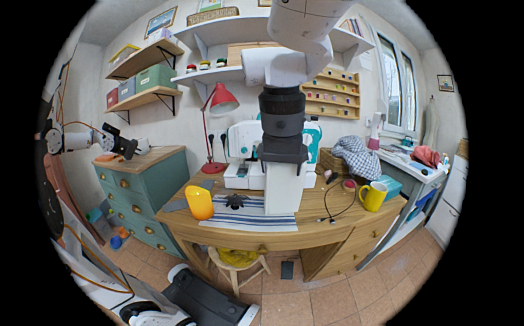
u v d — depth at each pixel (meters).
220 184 0.562
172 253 0.642
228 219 0.353
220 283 0.556
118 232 0.702
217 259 0.436
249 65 0.146
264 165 0.316
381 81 0.557
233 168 0.550
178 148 0.735
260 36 0.540
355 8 0.320
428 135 0.433
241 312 0.274
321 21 0.051
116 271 0.092
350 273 0.462
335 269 0.416
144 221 0.537
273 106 0.186
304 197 0.446
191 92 0.727
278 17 0.065
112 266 0.091
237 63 0.484
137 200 0.478
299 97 0.176
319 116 0.721
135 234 0.671
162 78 0.532
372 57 0.502
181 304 0.270
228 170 0.529
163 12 0.453
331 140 0.761
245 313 0.296
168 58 0.641
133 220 0.581
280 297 0.444
